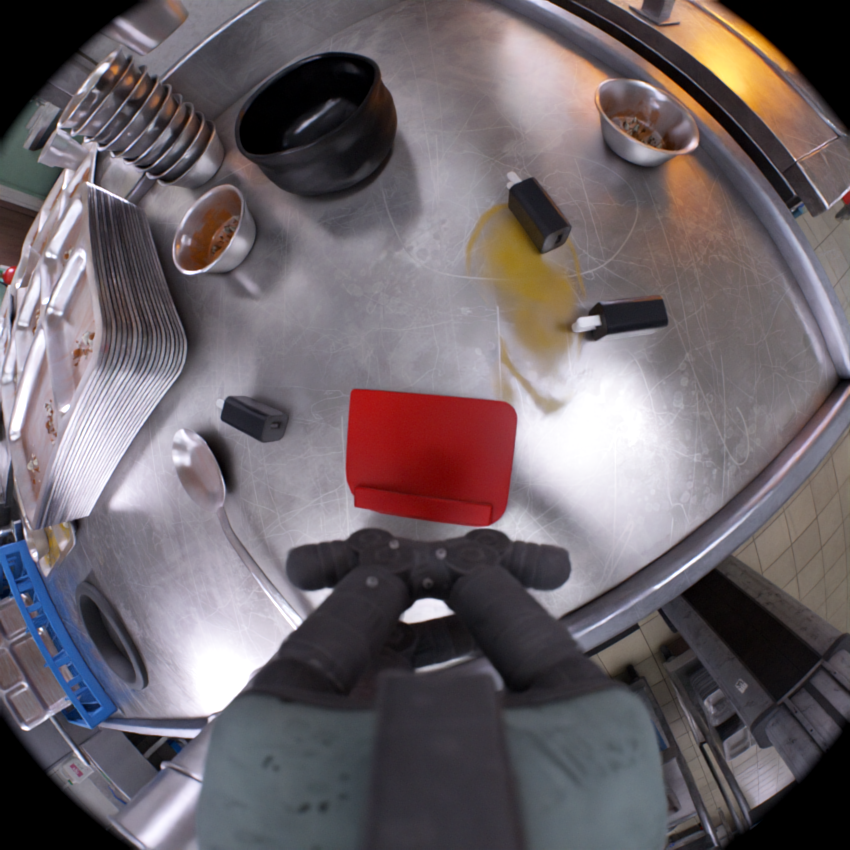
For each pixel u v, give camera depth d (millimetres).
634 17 151
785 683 303
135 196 282
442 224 229
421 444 238
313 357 253
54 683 398
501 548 104
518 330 225
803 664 296
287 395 259
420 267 234
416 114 225
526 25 193
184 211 276
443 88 218
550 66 197
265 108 185
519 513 232
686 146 157
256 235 258
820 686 229
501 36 201
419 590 96
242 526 277
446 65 215
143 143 169
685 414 206
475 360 232
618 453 217
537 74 201
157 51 140
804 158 132
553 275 217
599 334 200
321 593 266
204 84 210
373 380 246
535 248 217
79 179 295
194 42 159
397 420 240
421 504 235
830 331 157
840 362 158
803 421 180
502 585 84
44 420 228
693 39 137
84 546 355
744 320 189
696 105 155
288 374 258
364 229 240
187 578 300
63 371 202
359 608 76
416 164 229
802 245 149
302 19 192
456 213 227
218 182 265
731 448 199
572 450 223
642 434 213
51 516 243
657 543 214
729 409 197
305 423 258
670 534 212
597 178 204
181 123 185
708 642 571
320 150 169
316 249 248
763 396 190
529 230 205
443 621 117
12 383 258
